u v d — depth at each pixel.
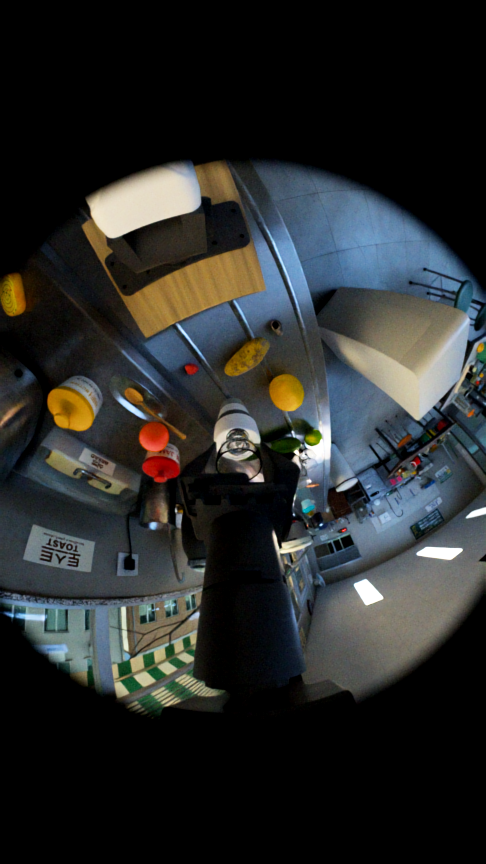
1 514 0.136
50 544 0.229
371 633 0.769
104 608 0.270
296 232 0.431
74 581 0.232
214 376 0.305
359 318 0.551
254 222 0.106
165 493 0.461
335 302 0.688
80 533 0.331
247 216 0.098
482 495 1.438
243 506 0.114
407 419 2.221
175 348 0.247
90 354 0.169
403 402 0.630
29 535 0.186
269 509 0.116
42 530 0.226
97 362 0.182
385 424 2.159
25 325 0.086
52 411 0.159
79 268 0.093
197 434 0.353
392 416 2.017
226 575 0.069
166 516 0.415
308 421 0.468
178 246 0.063
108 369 0.197
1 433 0.087
